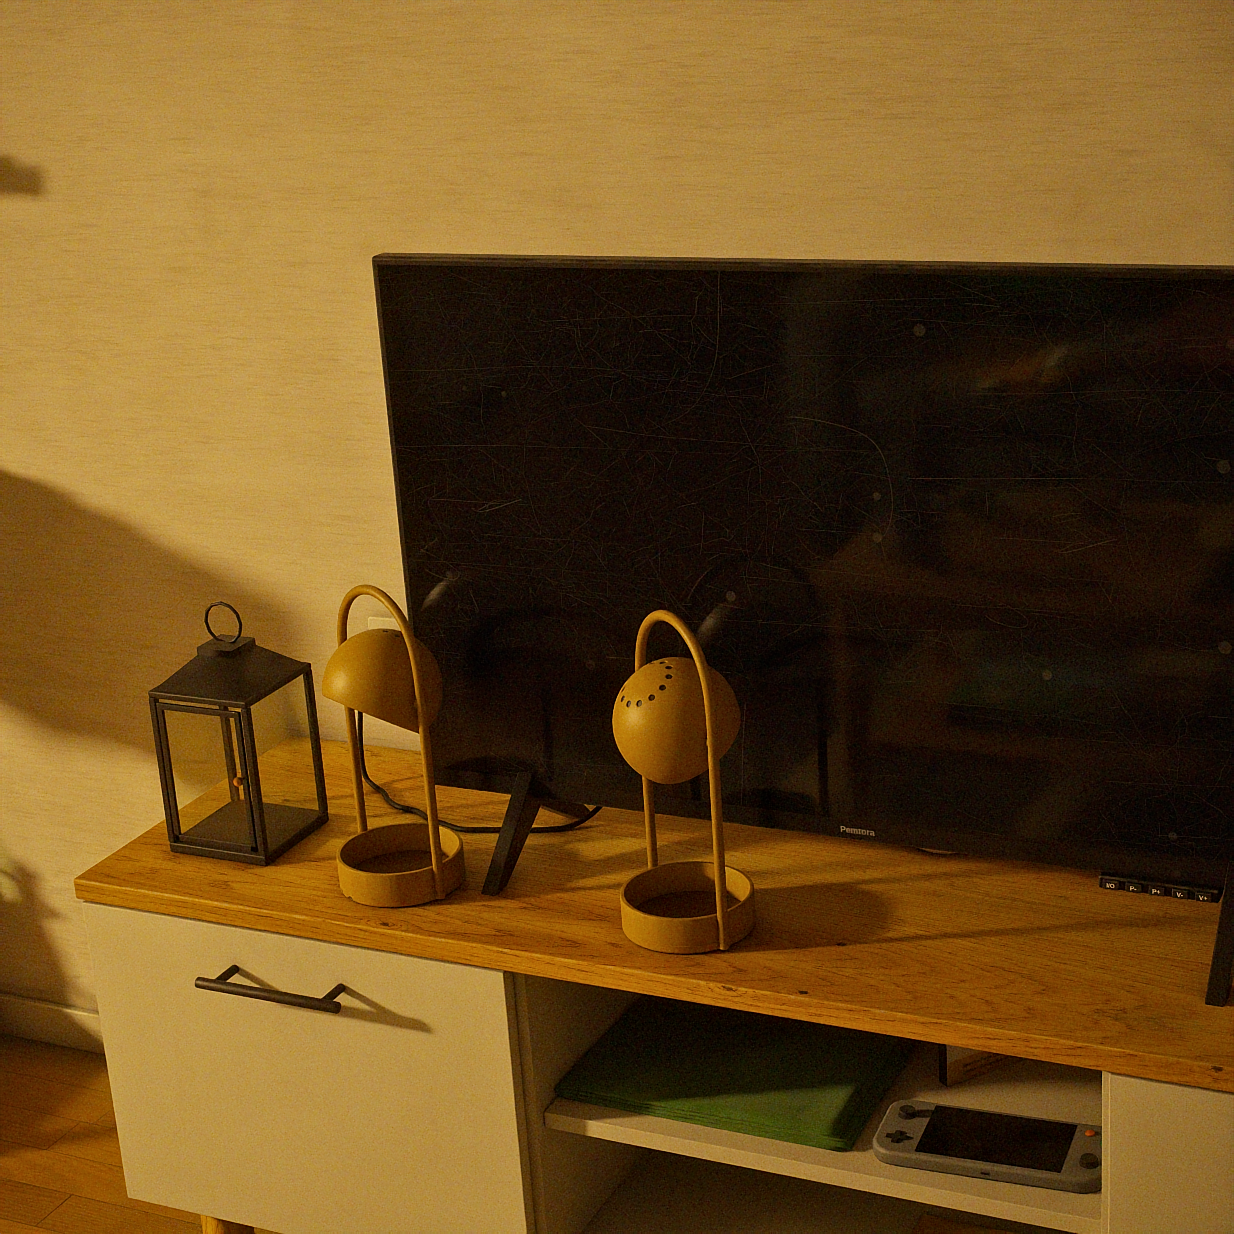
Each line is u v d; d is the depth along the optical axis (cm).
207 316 259.8
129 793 288.7
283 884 233.6
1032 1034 194.8
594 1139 237.0
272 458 262.2
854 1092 222.1
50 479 277.7
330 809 251.4
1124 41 206.1
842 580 210.6
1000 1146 211.0
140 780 287.2
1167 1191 194.0
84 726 288.4
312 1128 235.2
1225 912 200.8
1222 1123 189.6
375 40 239.1
